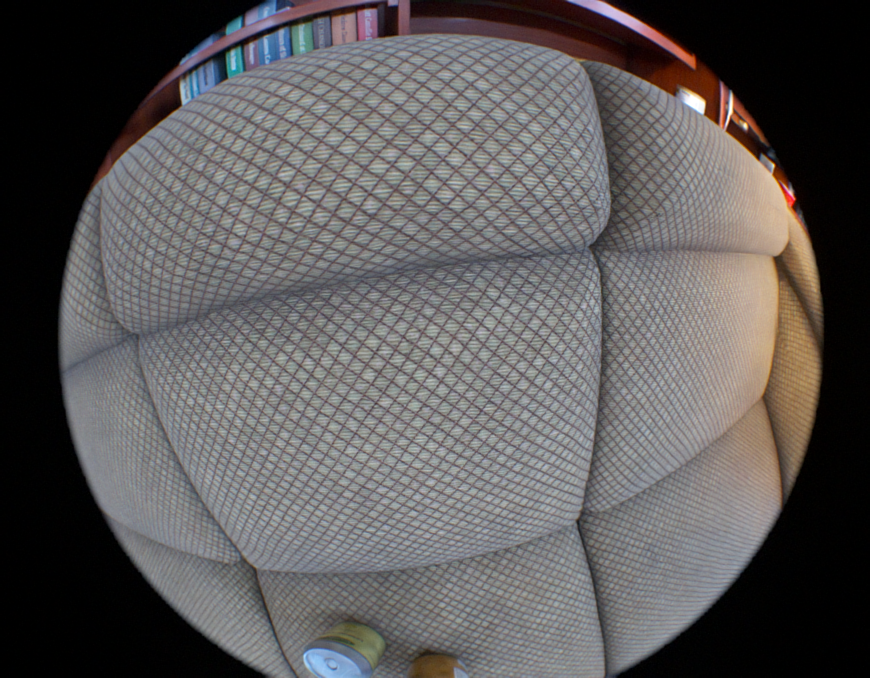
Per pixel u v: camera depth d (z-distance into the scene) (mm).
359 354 213
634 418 271
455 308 221
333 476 223
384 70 117
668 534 272
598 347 256
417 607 250
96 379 169
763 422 340
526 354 229
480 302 223
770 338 314
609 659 166
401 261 195
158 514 202
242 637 171
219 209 128
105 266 113
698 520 271
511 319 225
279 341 205
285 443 212
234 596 221
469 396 227
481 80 126
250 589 244
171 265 135
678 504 297
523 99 133
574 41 526
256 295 192
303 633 207
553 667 174
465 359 223
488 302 224
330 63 111
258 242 148
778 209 200
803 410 219
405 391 220
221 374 198
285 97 111
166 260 131
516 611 244
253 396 204
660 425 277
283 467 215
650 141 161
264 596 244
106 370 174
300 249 161
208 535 234
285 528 228
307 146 126
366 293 215
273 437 210
